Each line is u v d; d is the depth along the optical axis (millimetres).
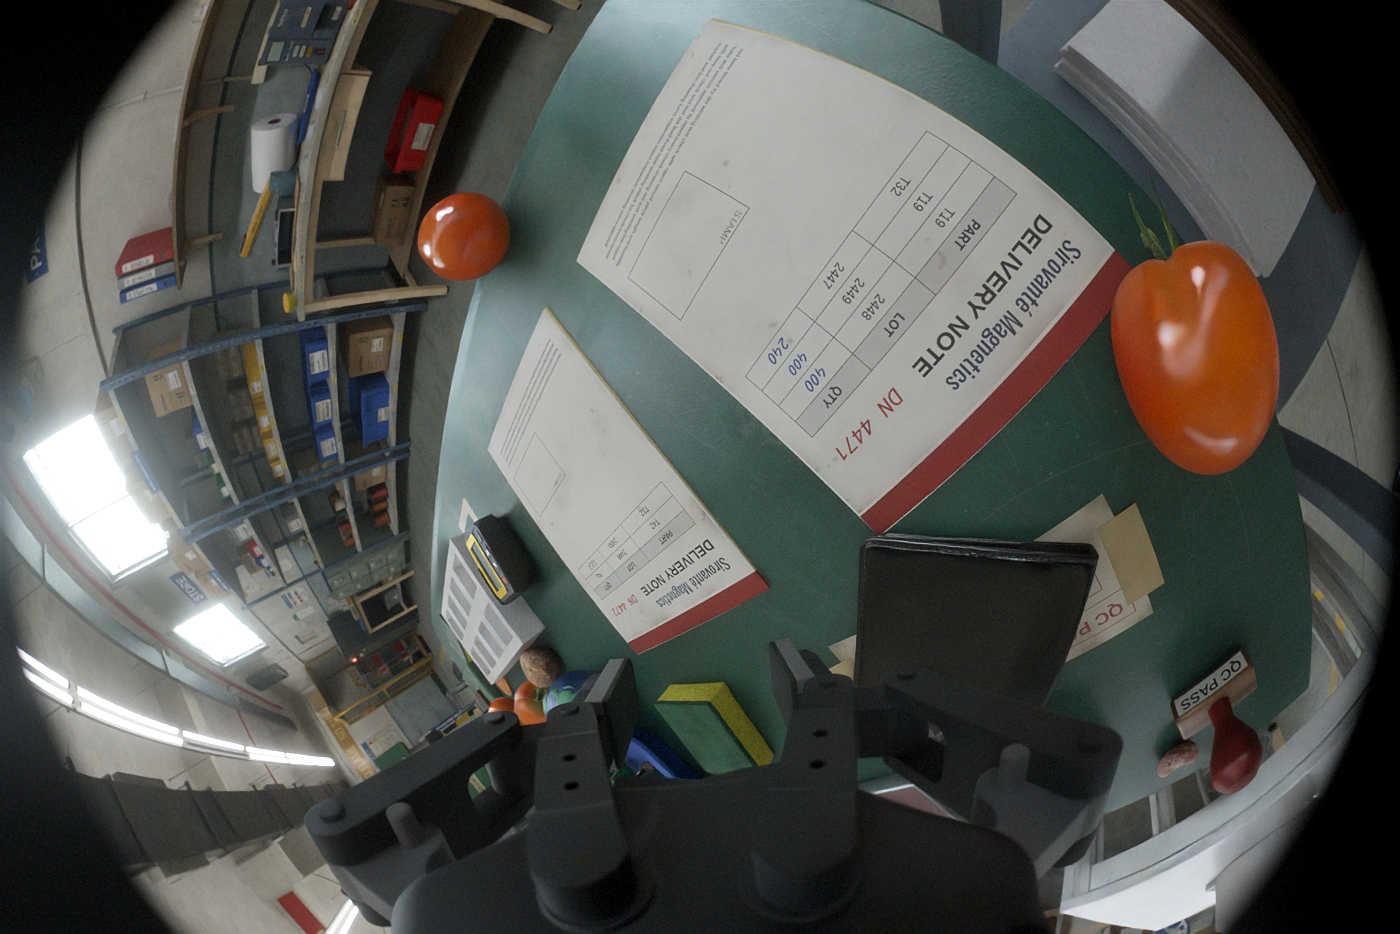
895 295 128
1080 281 89
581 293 208
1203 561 79
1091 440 104
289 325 1183
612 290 194
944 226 110
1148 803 532
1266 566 54
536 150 192
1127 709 107
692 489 210
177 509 1071
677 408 199
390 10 621
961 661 144
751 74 119
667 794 54
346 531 2631
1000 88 77
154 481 796
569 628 341
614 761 91
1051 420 112
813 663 111
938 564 142
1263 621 53
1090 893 131
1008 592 126
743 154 136
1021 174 87
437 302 1729
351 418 2293
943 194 106
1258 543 58
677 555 229
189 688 1331
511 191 213
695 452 202
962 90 85
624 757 95
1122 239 75
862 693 86
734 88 126
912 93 95
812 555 184
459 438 345
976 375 122
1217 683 65
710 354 177
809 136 121
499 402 286
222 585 1524
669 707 255
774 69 114
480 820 57
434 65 983
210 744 1012
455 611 472
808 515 179
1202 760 70
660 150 153
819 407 158
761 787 53
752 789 53
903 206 115
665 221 166
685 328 179
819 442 163
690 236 162
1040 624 120
